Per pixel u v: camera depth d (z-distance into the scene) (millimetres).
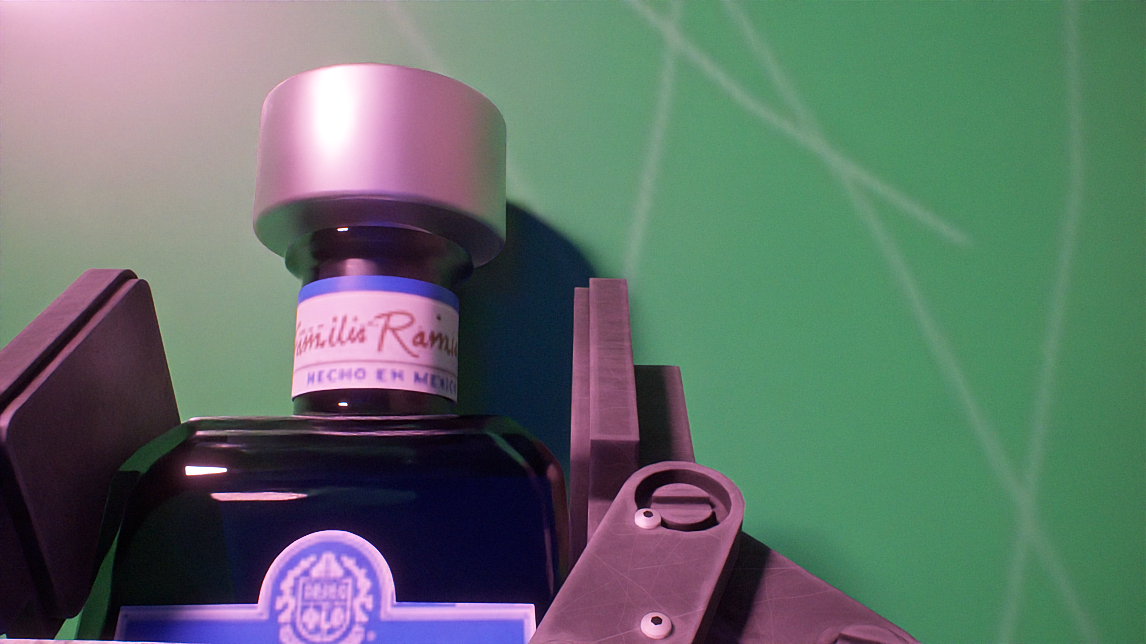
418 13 184
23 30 185
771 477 164
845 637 81
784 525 163
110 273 128
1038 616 159
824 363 168
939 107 177
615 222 174
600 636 76
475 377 169
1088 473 163
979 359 168
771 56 180
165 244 176
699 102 178
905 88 178
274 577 116
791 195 174
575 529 103
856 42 180
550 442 167
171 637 114
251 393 170
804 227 173
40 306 174
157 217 177
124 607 116
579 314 121
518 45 182
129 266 175
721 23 182
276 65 182
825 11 182
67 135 180
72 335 115
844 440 165
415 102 138
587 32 182
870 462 165
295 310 172
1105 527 161
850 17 181
